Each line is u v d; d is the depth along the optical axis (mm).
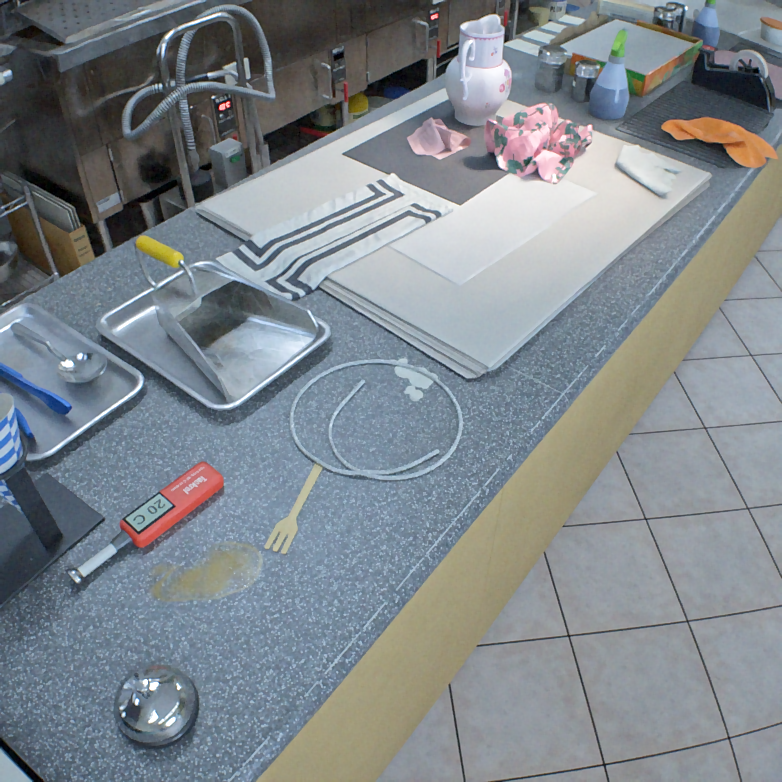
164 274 1225
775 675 1610
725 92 1817
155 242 1053
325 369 1062
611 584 1791
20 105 2242
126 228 2708
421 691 1222
